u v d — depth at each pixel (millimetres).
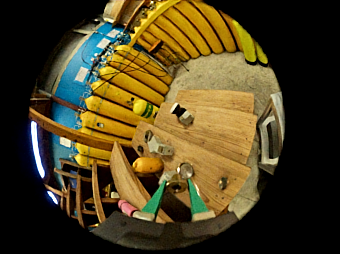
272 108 119
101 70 924
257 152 339
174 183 122
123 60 1010
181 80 1412
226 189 177
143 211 65
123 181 411
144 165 384
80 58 907
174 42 1096
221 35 489
